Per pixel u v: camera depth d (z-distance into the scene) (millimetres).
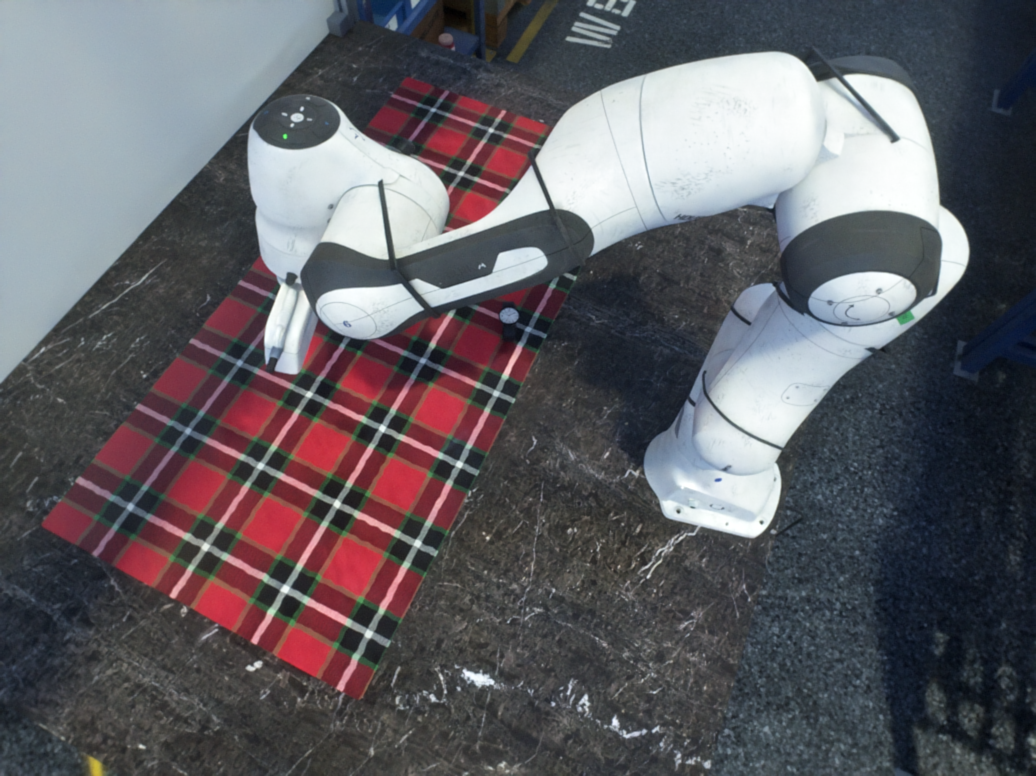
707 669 951
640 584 1003
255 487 1057
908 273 427
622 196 467
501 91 1493
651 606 989
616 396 1148
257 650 948
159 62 1173
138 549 1008
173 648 947
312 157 532
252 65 1384
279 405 1124
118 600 975
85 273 1203
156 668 934
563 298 1238
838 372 650
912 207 432
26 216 1058
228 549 1011
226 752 889
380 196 552
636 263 1281
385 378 1152
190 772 878
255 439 1095
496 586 997
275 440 1095
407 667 943
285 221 586
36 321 1148
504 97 1484
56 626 956
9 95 962
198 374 1147
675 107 435
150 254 1263
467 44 2590
